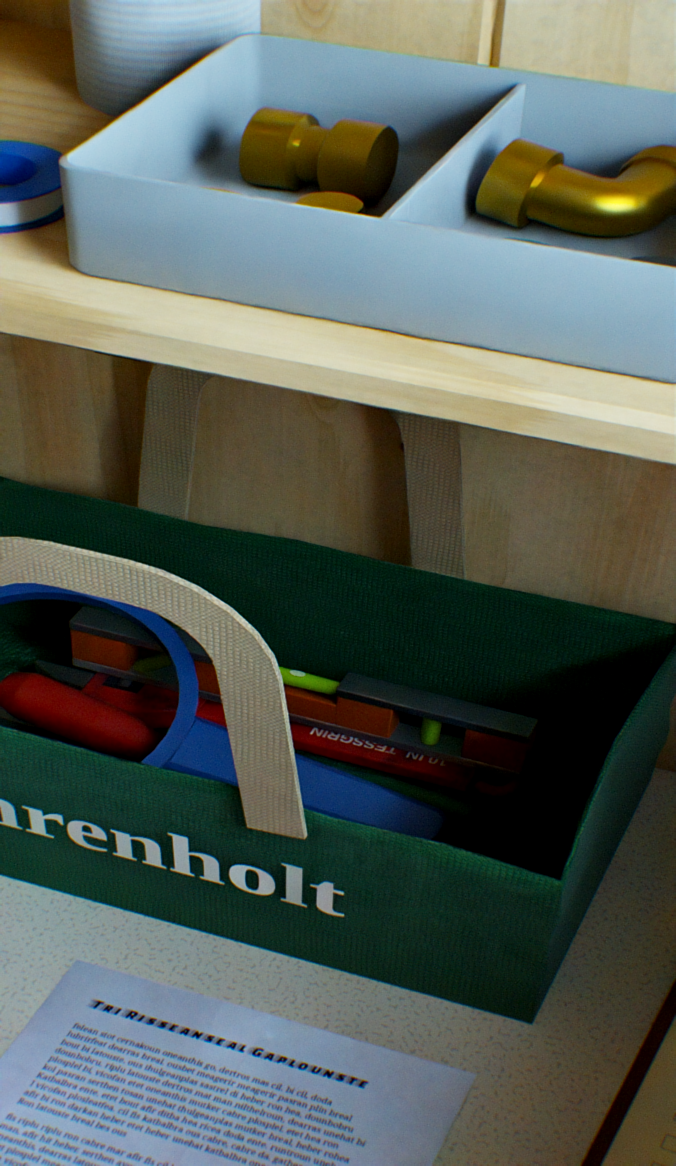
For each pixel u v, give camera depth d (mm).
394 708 879
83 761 760
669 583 842
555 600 840
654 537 824
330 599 894
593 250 571
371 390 525
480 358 523
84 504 904
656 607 856
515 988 772
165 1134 741
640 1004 799
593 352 512
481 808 877
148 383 829
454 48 676
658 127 589
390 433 832
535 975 756
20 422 914
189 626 661
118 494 929
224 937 826
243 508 904
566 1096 760
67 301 546
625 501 814
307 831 740
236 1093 757
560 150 607
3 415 914
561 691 888
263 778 717
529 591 878
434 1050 778
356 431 839
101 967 810
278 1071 767
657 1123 745
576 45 658
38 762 770
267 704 680
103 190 529
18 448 929
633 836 882
